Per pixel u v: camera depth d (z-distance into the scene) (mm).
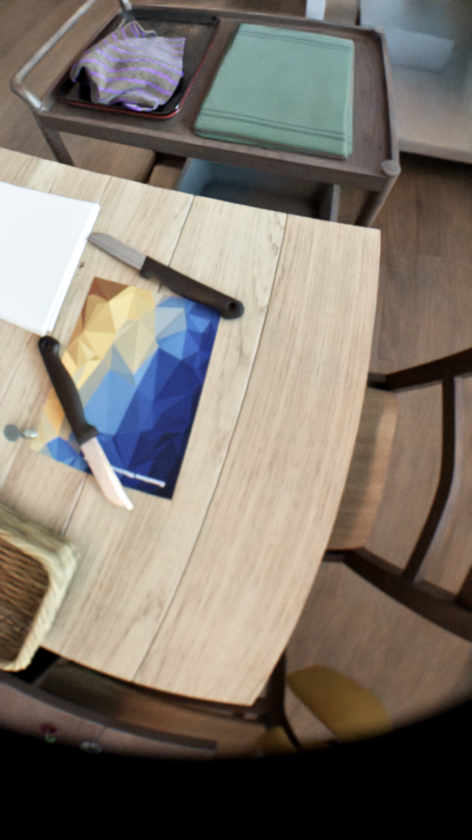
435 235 1172
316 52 747
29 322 407
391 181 515
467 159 1150
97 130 636
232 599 176
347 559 314
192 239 486
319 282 430
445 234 1168
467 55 1492
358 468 433
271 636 134
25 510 246
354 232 471
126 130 613
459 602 106
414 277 1081
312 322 397
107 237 485
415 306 1013
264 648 122
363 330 381
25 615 137
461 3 1838
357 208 1288
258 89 681
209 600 177
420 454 693
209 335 397
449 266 1084
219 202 522
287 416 325
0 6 2690
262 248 469
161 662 109
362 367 351
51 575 148
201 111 648
